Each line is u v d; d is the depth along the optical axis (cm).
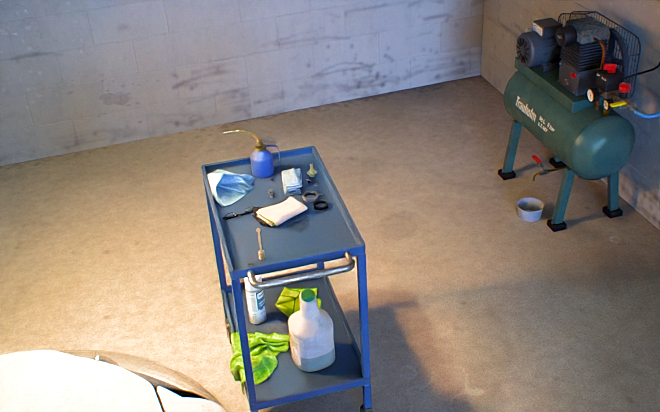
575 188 432.5
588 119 373.4
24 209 441.7
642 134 395.8
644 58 382.3
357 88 526.8
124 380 215.6
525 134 481.6
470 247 395.2
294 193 291.8
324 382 294.3
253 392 281.7
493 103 515.4
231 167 309.3
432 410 312.9
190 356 343.3
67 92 471.2
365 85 527.4
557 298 361.9
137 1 457.6
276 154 311.9
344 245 265.8
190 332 355.4
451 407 313.7
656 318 348.4
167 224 423.6
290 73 507.4
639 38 382.6
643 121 392.9
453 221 413.4
